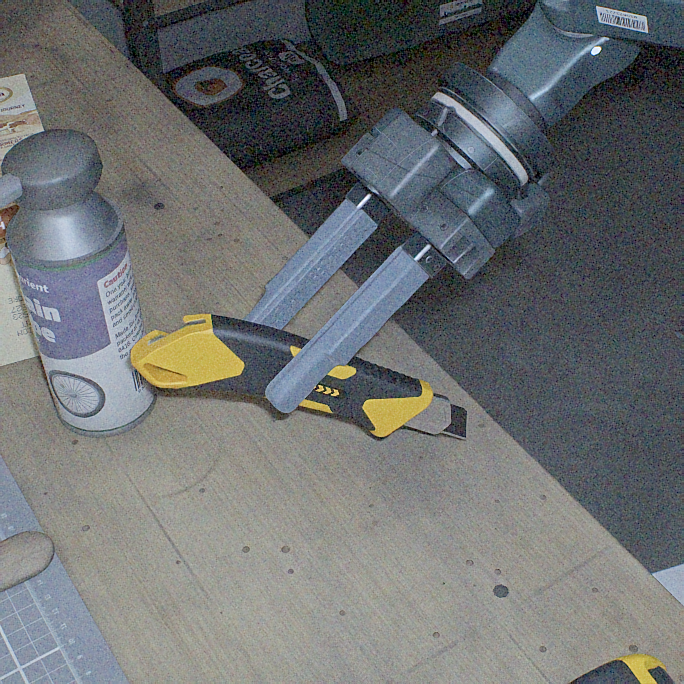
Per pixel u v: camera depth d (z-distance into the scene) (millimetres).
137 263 743
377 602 552
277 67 2231
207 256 747
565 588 555
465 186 523
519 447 622
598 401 1863
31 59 939
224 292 720
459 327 1999
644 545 1654
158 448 627
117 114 874
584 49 527
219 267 738
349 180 2324
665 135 2416
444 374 663
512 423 1833
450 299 2053
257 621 546
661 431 1812
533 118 537
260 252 749
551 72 530
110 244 556
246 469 615
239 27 2439
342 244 564
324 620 546
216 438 632
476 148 522
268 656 532
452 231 519
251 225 770
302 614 548
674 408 1848
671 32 490
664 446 1790
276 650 534
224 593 558
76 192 531
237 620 547
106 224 558
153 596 558
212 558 573
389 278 538
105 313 576
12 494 601
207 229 768
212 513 594
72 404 618
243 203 788
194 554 575
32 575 557
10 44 958
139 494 604
